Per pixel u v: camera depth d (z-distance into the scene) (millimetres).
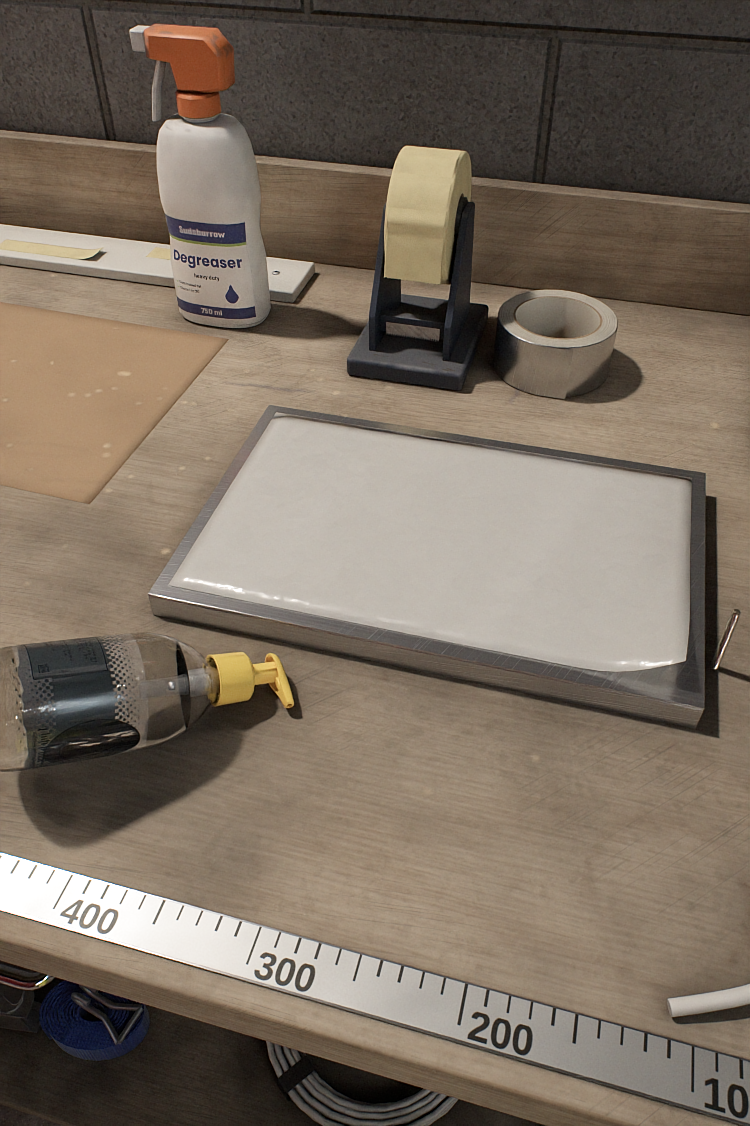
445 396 758
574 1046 385
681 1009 391
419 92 823
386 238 718
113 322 851
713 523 638
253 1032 415
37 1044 1012
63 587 592
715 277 843
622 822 465
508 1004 398
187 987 405
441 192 696
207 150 732
